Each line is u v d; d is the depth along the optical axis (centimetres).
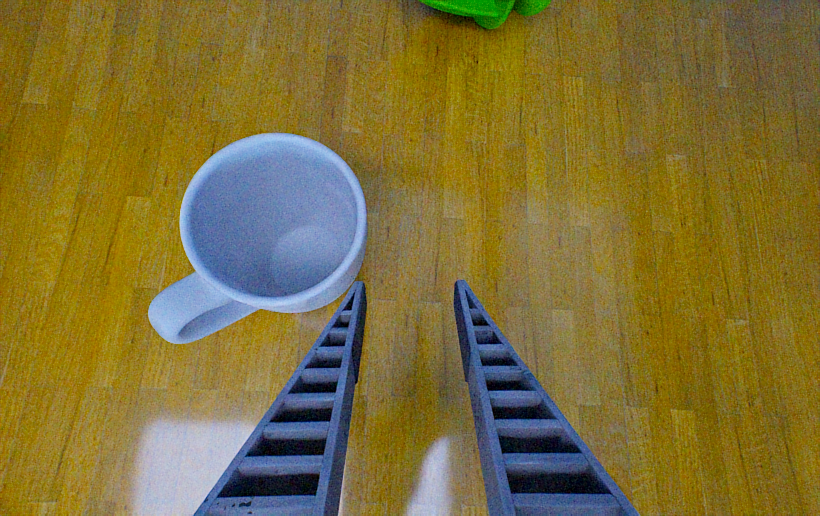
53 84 30.0
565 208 30.8
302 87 31.4
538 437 12.9
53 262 27.3
